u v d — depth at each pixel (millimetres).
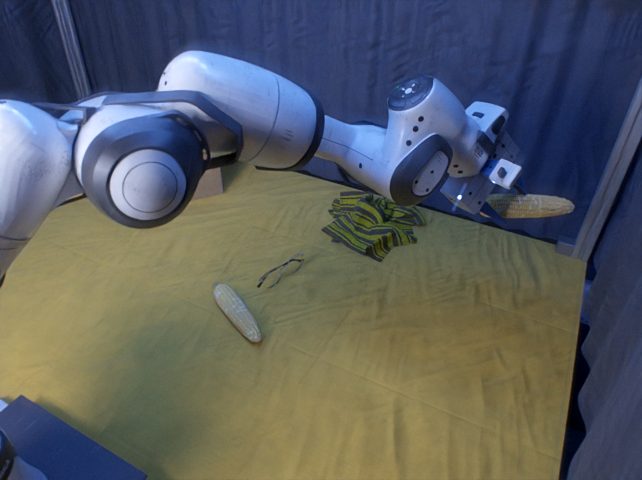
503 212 909
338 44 1286
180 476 760
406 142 670
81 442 753
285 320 1040
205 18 1436
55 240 1252
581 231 1188
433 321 1046
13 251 461
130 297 1087
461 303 1093
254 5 1347
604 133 1105
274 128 529
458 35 1140
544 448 810
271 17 1336
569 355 975
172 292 1103
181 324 1024
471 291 1126
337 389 900
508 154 805
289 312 1060
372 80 1304
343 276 1160
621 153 1060
